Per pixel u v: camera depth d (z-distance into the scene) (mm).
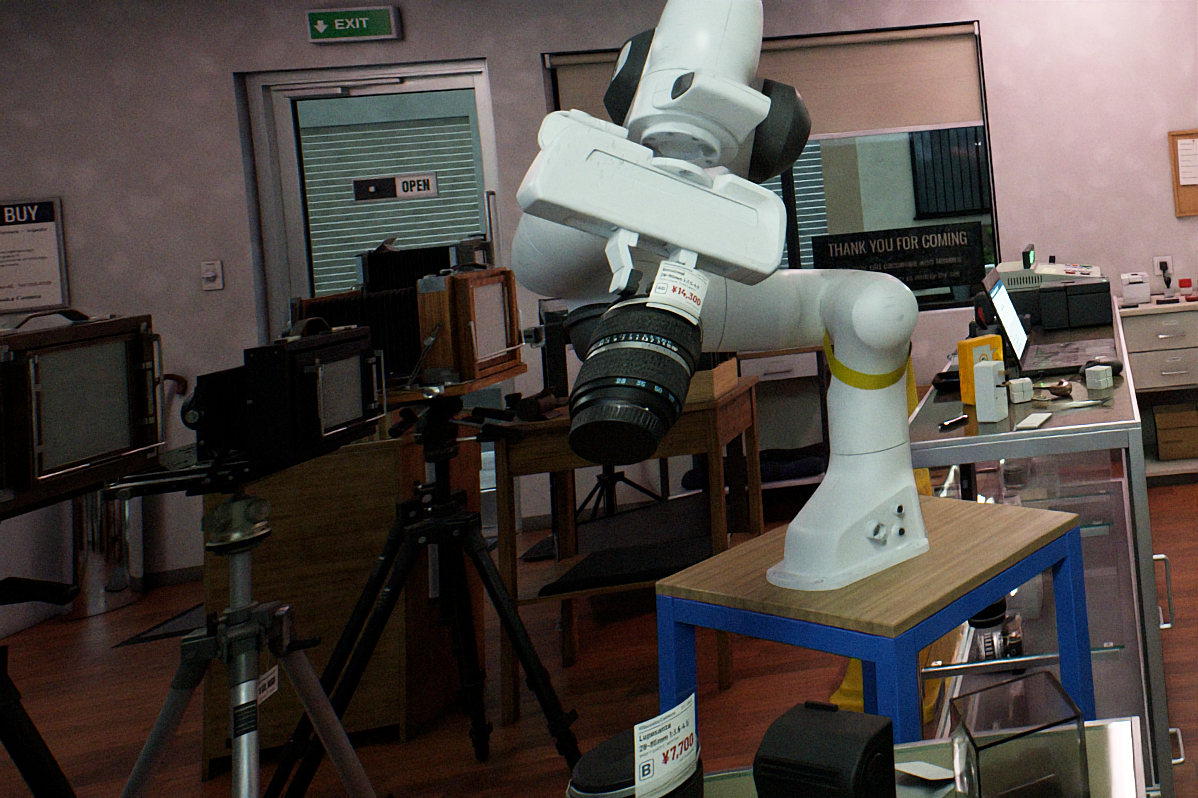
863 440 1516
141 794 2206
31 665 4318
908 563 1480
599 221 879
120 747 3505
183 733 3518
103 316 1975
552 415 3230
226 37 5019
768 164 1075
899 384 1543
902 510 1509
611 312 861
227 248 5014
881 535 1479
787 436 5021
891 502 1510
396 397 2572
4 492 1804
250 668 2176
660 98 917
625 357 818
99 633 4537
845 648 1336
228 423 2175
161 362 1993
